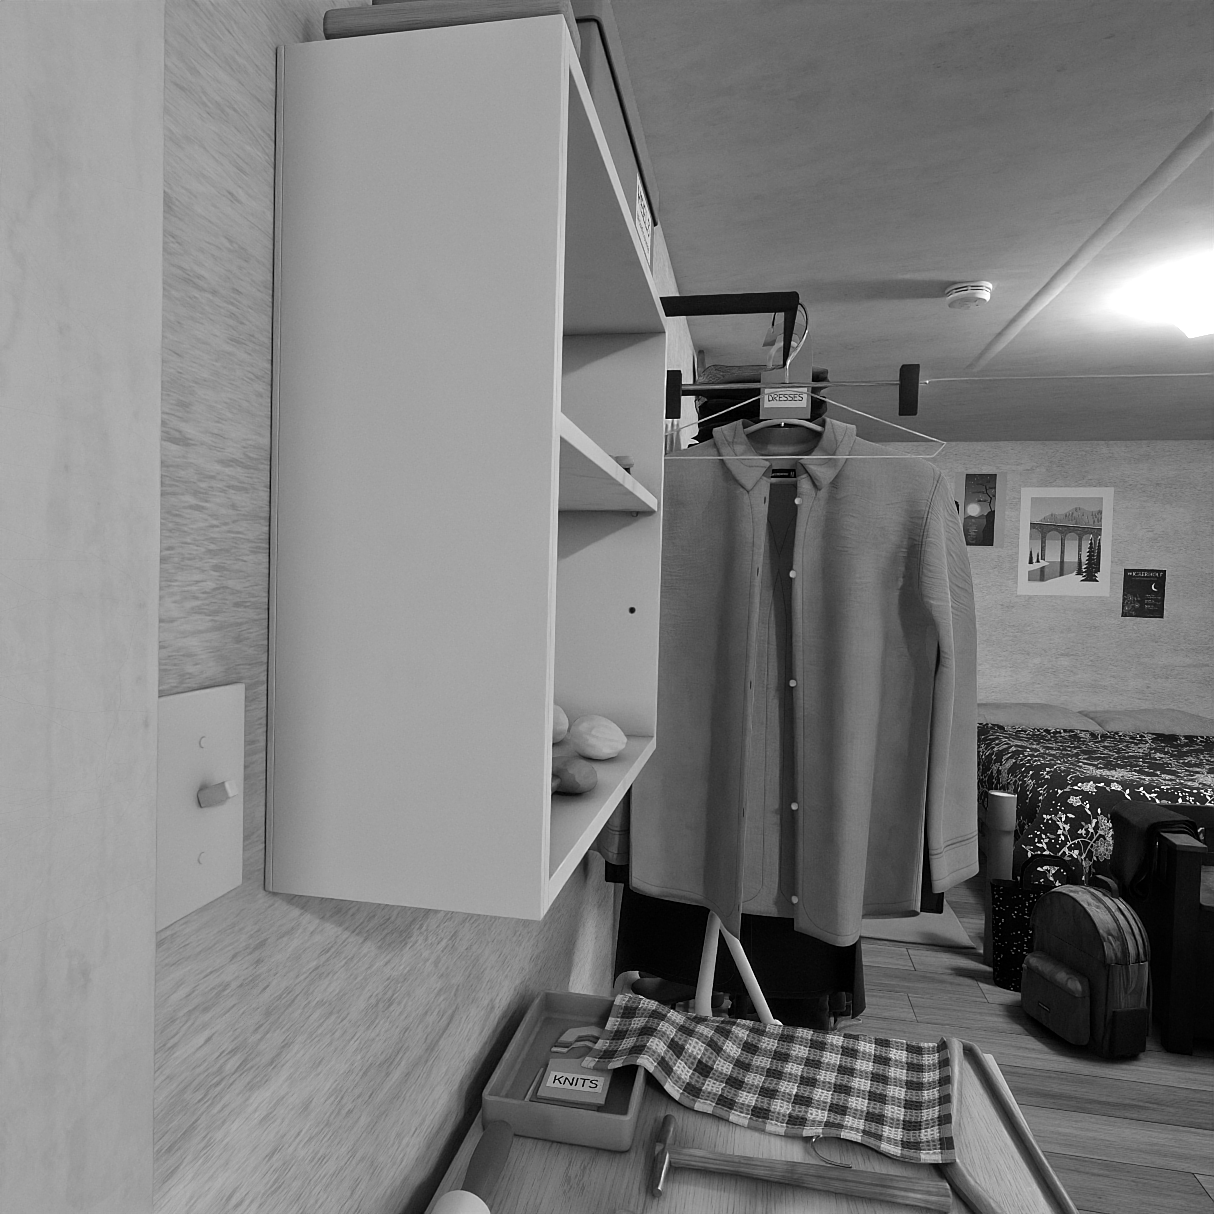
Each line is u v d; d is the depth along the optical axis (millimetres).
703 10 1307
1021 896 2689
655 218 802
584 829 559
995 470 4828
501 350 438
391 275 449
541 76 430
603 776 717
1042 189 1848
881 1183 706
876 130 1631
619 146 619
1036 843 2931
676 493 1232
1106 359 3131
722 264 2321
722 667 1222
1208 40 1345
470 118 438
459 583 446
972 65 1424
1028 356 3120
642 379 909
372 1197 628
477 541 444
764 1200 705
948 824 1209
